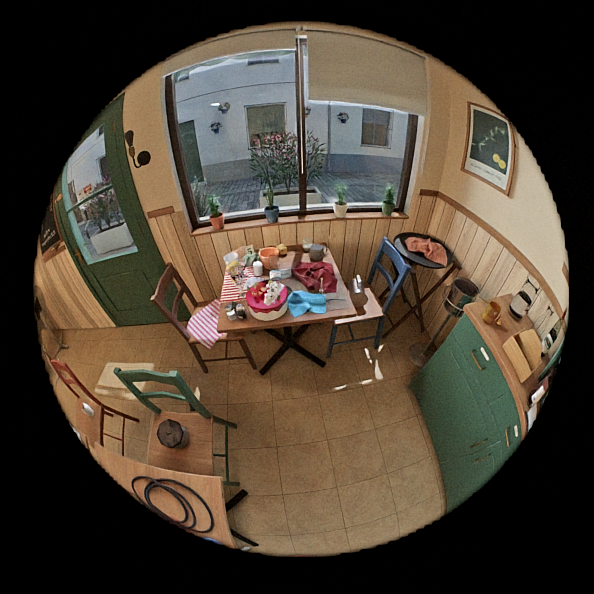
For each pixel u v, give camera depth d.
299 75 0.790
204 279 1.669
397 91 0.869
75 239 1.127
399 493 0.862
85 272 1.358
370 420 1.281
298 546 0.594
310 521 0.779
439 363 1.032
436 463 0.965
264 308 0.969
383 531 0.629
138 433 1.115
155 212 1.201
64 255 1.165
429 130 1.061
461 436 0.766
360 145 5.717
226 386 1.493
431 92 0.850
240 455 1.119
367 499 0.870
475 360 0.724
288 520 0.786
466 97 0.693
